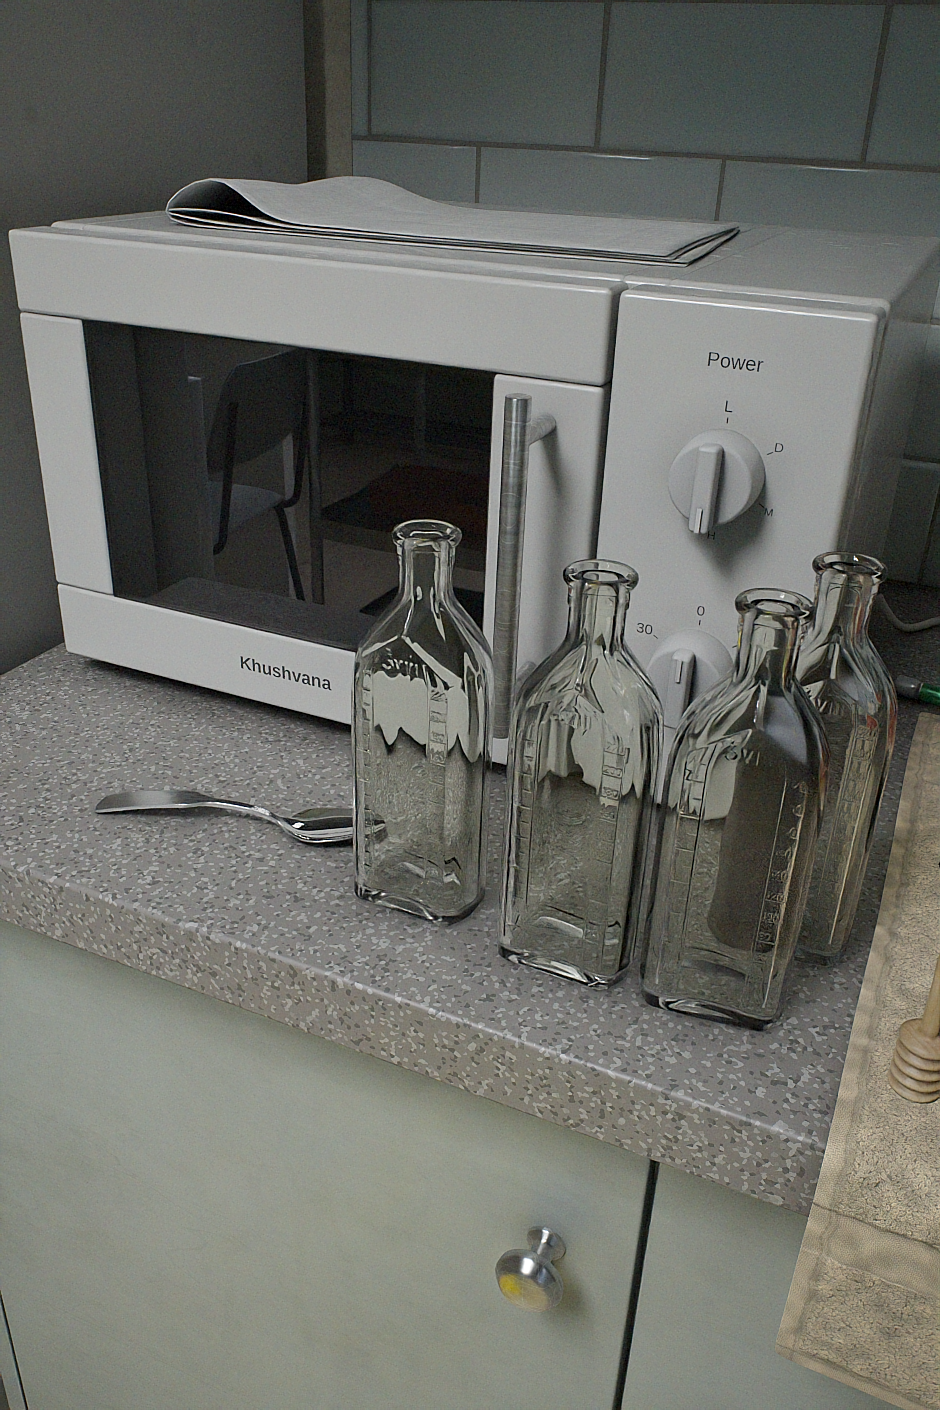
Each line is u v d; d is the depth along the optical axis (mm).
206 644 693
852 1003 500
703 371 507
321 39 965
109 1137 706
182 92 820
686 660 532
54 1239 788
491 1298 616
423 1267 629
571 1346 604
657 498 540
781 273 563
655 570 555
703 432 516
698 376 509
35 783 633
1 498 749
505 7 892
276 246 602
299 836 592
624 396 526
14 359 733
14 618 782
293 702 684
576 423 541
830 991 506
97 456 670
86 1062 683
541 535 572
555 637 593
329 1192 636
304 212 669
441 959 516
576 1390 618
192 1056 637
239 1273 709
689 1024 485
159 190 820
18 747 667
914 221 837
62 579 720
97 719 699
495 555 587
